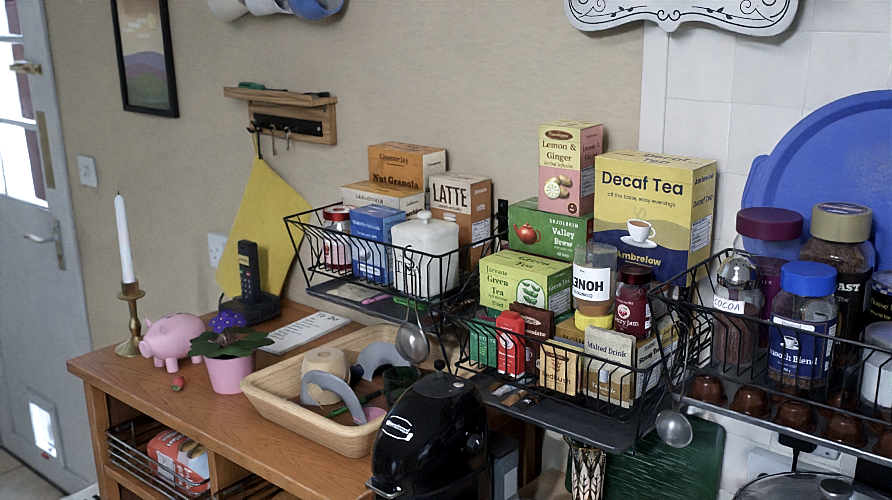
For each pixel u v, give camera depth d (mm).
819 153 1186
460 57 1573
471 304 1551
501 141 1555
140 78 2263
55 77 2574
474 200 1537
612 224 1306
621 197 1286
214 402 1554
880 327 1015
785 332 1049
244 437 1432
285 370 1546
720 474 1410
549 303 1332
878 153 1138
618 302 1252
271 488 1659
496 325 1330
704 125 1294
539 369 1331
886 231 1144
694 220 1232
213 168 2153
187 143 2203
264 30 1909
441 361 1217
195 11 2056
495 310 1399
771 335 1069
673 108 1320
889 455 994
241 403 1548
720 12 1176
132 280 1738
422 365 1640
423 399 1176
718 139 1284
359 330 1691
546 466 1661
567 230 1362
